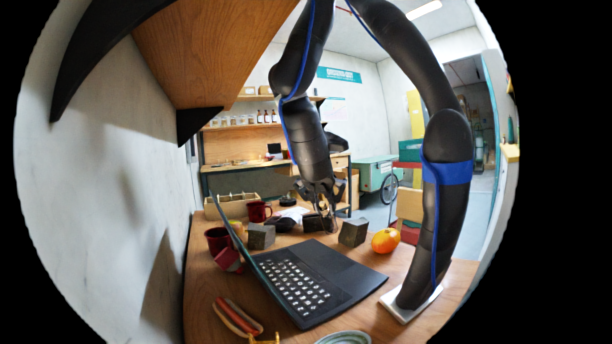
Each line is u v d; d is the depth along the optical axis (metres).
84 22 0.057
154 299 0.176
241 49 0.368
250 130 2.692
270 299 0.305
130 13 0.075
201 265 0.451
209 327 0.200
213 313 0.249
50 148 0.056
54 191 0.055
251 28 0.290
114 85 0.192
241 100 2.569
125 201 0.214
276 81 0.314
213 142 2.544
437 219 0.142
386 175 2.462
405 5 1.327
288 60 0.301
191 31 0.265
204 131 2.513
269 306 0.281
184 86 0.538
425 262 0.144
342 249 0.480
